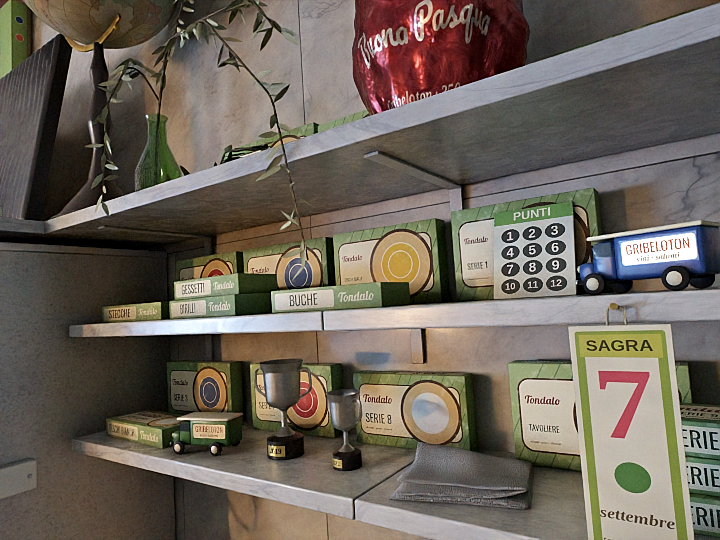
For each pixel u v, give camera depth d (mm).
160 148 1197
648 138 566
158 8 1027
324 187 701
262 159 593
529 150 583
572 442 600
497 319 464
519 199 694
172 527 1107
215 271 992
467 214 687
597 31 642
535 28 688
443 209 761
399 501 540
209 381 997
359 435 778
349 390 696
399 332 800
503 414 699
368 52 557
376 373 767
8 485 833
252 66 1018
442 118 462
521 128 504
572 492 534
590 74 387
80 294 990
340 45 887
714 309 369
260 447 787
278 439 721
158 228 944
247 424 952
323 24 911
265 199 754
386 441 751
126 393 1049
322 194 744
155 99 1215
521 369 636
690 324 576
